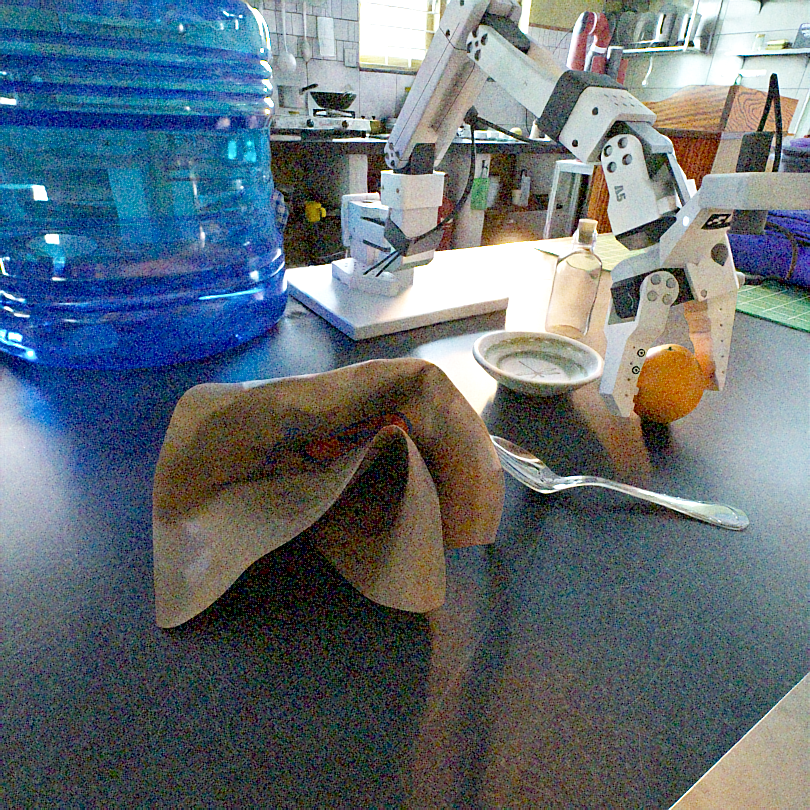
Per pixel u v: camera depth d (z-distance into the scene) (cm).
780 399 39.1
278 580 22.4
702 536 25.9
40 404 33.9
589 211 161.2
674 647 20.4
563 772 16.4
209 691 18.1
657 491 28.8
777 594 22.9
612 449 32.3
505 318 51.6
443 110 44.7
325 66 302.1
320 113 312.2
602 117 31.1
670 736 17.5
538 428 34.0
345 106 285.1
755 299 59.8
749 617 21.8
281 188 290.2
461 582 22.7
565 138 33.2
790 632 21.2
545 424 34.5
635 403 34.1
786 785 11.8
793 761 12.2
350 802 15.4
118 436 31.2
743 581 23.5
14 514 25.1
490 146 313.3
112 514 25.4
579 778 16.2
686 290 32.4
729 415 36.6
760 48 323.8
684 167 140.6
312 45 294.0
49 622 20.2
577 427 34.3
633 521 26.6
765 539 25.9
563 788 16.0
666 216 31.0
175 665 18.9
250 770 16.0
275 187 289.8
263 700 17.9
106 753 16.3
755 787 11.7
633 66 393.8
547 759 16.7
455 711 17.9
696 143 137.0
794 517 27.4
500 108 374.7
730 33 335.6
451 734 17.2
